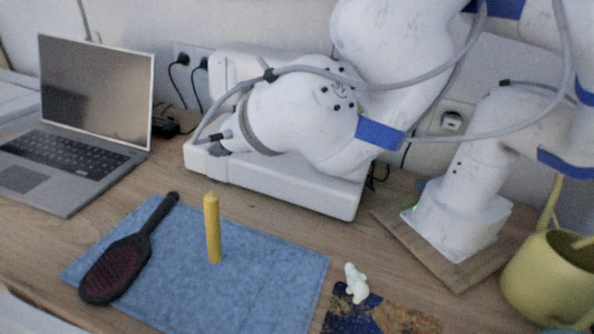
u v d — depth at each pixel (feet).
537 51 1.864
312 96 0.805
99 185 1.991
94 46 2.236
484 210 1.697
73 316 1.354
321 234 1.862
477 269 1.694
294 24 2.308
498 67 1.978
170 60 2.894
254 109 0.953
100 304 1.373
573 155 1.128
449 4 0.805
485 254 1.787
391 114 0.897
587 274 1.315
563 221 2.033
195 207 1.957
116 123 2.345
